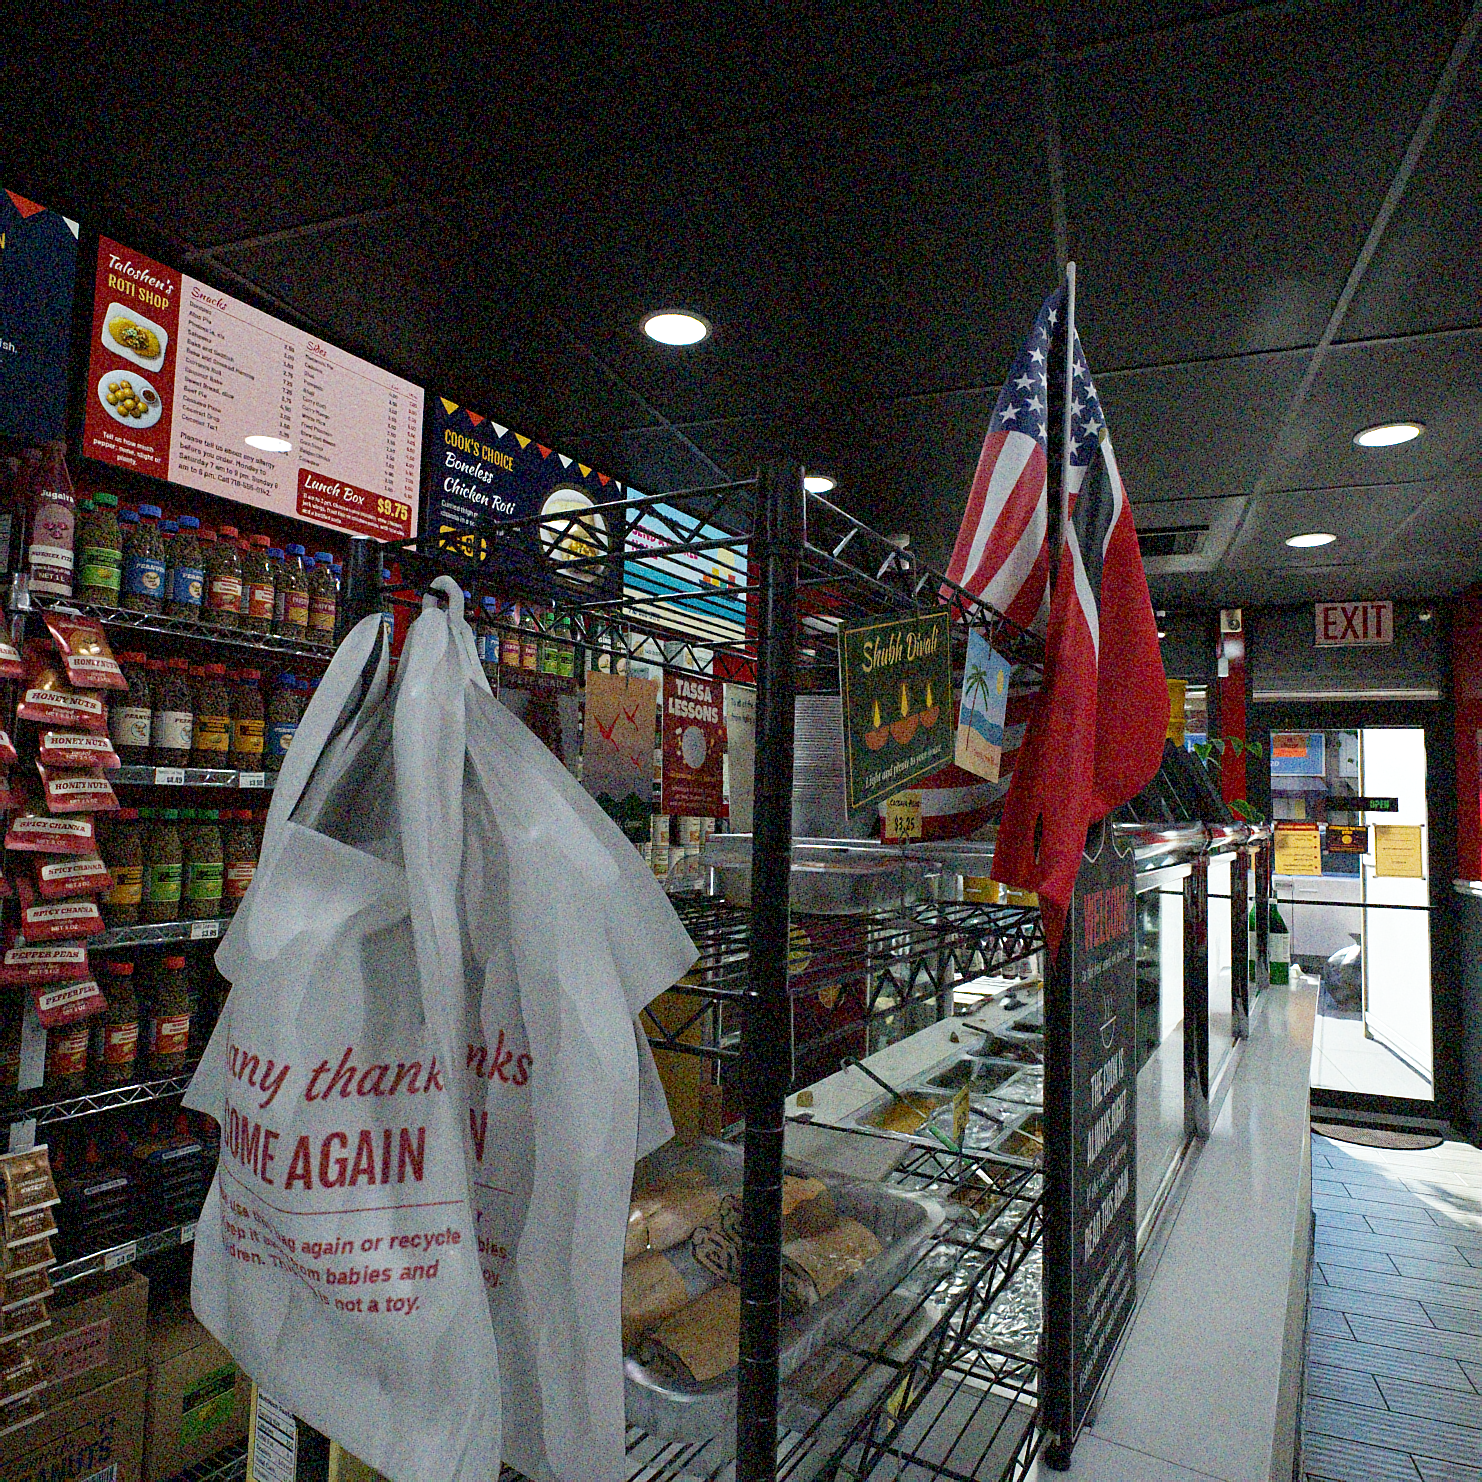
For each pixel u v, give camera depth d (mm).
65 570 1801
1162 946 4158
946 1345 1109
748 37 1532
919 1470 905
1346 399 2776
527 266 2204
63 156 1864
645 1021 898
